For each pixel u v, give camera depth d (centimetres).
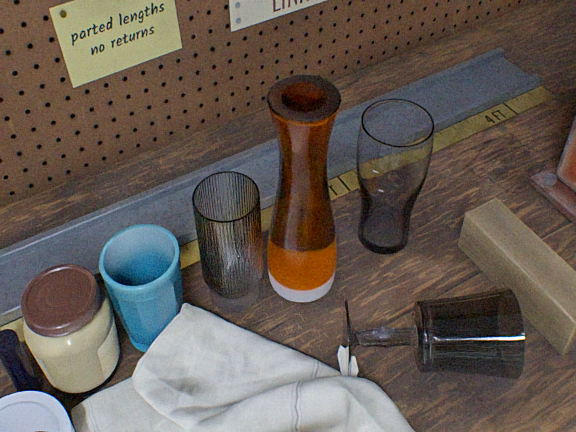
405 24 103.1
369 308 72.2
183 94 88.6
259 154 88.6
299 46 94.3
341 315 71.6
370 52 102.6
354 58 101.6
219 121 94.7
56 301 59.8
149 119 88.0
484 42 108.5
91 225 80.5
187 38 83.8
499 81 100.2
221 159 89.6
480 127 93.1
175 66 85.3
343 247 78.3
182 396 63.5
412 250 77.8
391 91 96.9
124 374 67.0
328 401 59.5
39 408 59.7
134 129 87.7
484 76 101.2
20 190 84.0
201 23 83.6
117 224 81.0
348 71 102.5
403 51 106.5
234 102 94.1
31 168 82.9
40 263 76.9
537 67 103.3
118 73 81.5
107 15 76.2
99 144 86.2
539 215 81.4
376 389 62.3
